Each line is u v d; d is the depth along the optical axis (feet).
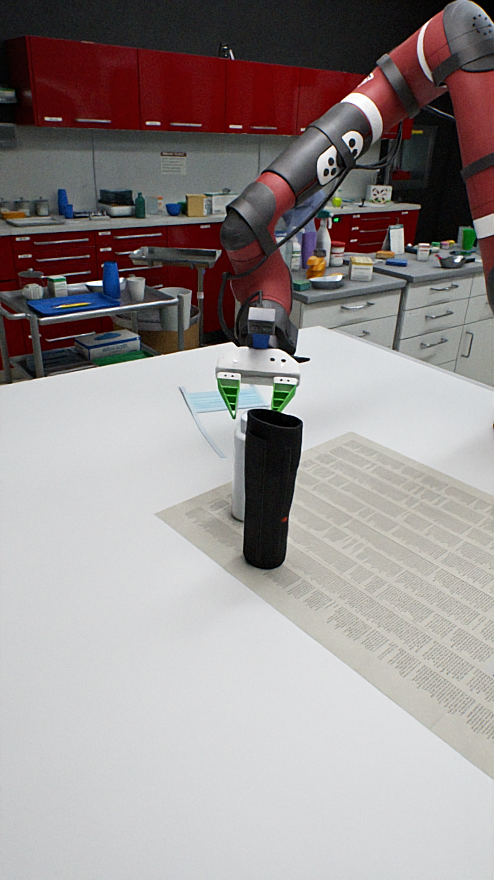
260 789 1.854
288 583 2.698
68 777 1.865
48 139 12.493
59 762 1.908
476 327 10.636
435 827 1.771
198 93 12.920
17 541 2.897
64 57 11.125
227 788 1.853
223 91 13.244
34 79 10.969
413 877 1.650
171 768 1.904
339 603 2.596
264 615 2.517
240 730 2.033
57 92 11.277
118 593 2.603
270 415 2.639
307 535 3.023
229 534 3.007
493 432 4.162
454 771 1.929
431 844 1.728
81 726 2.024
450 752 1.988
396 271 9.257
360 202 17.449
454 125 19.589
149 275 13.135
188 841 1.711
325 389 4.744
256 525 2.659
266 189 3.162
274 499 2.590
